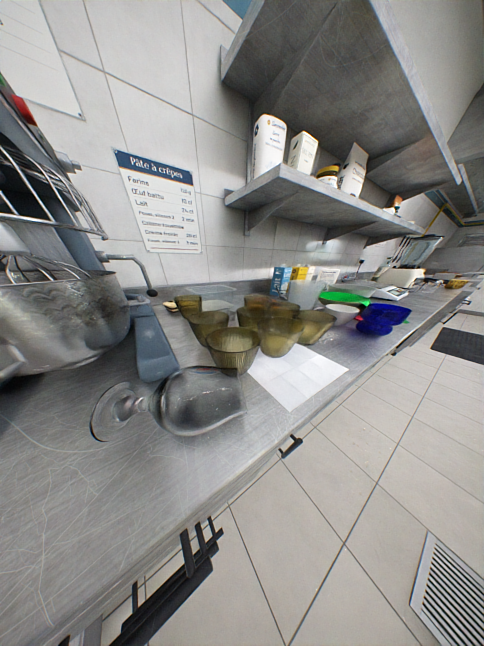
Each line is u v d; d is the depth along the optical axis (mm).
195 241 592
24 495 124
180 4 322
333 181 522
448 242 2686
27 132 147
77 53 297
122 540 105
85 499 122
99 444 158
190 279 669
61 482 131
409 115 485
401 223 819
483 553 496
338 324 442
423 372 1304
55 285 141
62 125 330
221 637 381
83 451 152
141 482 132
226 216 601
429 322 1241
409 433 839
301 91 420
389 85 403
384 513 572
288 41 324
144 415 188
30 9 258
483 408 989
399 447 775
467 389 1135
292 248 878
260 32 312
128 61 327
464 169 1162
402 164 730
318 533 528
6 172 170
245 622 397
